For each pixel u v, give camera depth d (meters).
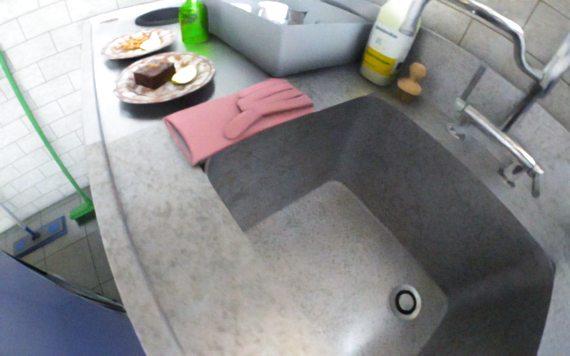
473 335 0.319
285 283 0.495
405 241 0.568
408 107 0.455
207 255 0.223
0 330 0.262
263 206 0.529
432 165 0.428
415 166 0.463
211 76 0.389
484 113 0.360
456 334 0.366
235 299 0.201
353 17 0.510
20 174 0.807
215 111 0.338
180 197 0.258
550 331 0.185
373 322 0.457
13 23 0.439
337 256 0.549
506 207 0.321
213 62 0.460
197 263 0.216
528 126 0.324
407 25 0.268
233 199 0.426
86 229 1.019
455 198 0.408
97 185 0.234
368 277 0.523
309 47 0.424
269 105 0.347
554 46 0.232
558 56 0.198
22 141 0.734
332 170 0.642
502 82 0.336
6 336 0.261
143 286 0.181
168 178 0.271
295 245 0.554
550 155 0.302
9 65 0.517
